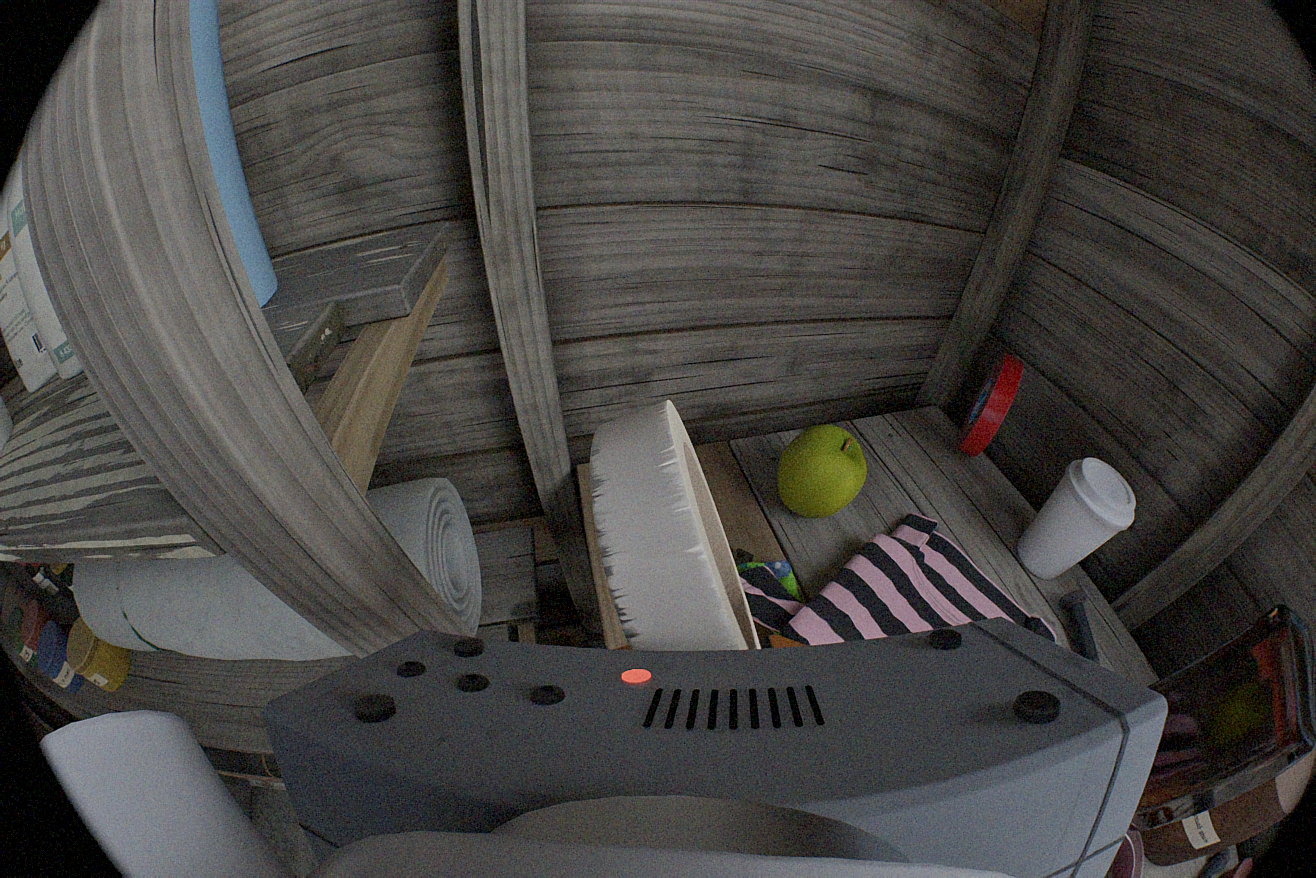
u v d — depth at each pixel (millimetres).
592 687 58
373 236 242
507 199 271
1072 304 398
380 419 160
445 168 276
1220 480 235
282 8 137
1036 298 449
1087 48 258
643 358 458
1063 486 338
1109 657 288
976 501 460
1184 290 255
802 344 511
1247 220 163
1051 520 347
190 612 218
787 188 375
